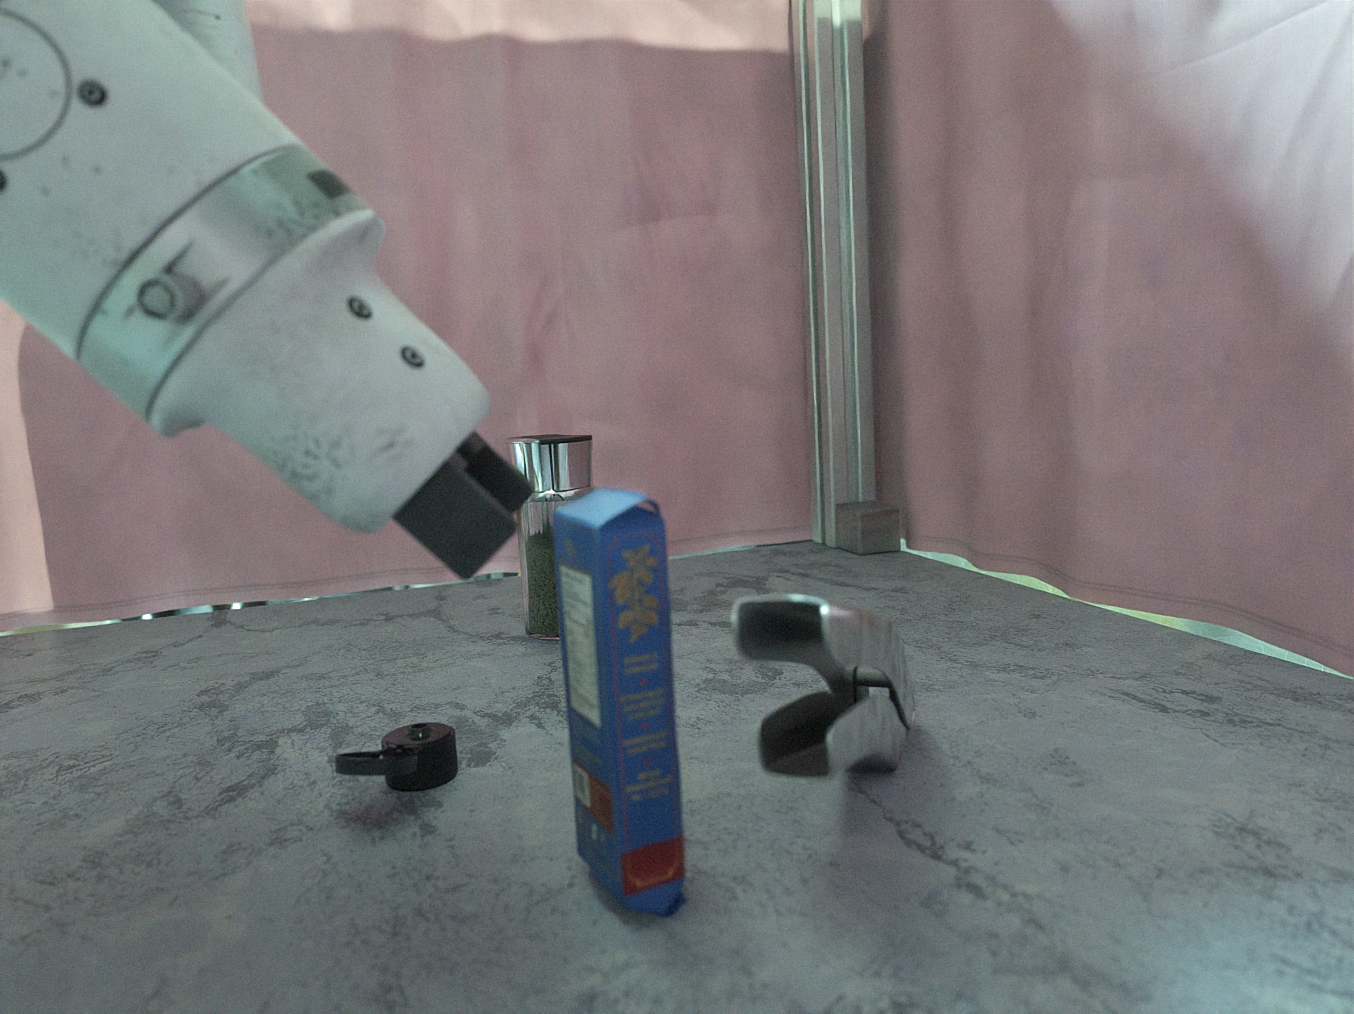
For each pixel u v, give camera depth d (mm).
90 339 222
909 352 748
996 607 581
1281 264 453
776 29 784
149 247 212
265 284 218
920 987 233
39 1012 242
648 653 260
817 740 317
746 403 815
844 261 780
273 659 555
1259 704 403
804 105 772
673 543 800
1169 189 515
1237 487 498
